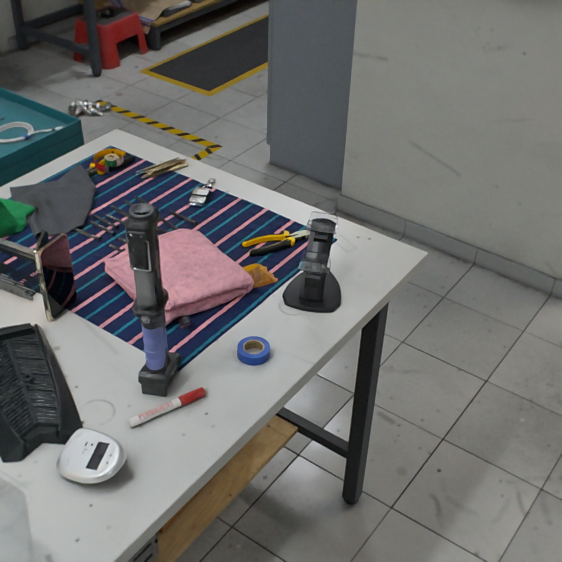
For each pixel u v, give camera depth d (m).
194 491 1.219
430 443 2.330
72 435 1.232
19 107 2.211
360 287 1.590
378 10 2.750
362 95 2.962
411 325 2.740
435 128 2.849
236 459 2.033
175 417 1.309
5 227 1.675
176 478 1.212
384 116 2.951
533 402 2.471
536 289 2.915
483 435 2.359
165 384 1.324
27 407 1.301
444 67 2.710
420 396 2.477
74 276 1.592
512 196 2.801
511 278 2.961
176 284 1.539
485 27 2.555
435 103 2.799
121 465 1.180
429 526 2.107
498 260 2.956
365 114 2.996
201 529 1.873
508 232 2.883
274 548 2.044
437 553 2.043
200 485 1.228
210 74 4.314
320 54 3.140
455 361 2.605
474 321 2.765
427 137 2.887
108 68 4.342
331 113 3.252
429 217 3.057
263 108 4.018
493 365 2.595
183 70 4.347
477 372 2.567
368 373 1.851
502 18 2.508
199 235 1.673
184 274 1.555
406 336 2.695
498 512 2.146
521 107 2.618
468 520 2.124
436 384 2.520
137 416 1.290
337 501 2.163
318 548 2.048
